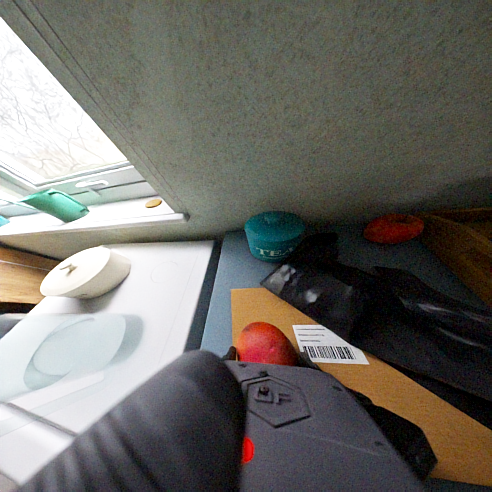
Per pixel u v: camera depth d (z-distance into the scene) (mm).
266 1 109
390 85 141
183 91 158
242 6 111
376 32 116
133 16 119
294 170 232
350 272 229
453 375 129
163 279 340
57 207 430
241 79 146
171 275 344
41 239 630
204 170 246
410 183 235
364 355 167
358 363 163
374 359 163
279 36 122
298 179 246
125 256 438
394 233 223
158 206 418
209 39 126
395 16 110
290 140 193
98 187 485
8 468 178
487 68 128
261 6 111
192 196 306
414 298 169
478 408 125
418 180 229
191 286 310
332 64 133
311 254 249
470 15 107
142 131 199
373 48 123
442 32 114
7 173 464
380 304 194
